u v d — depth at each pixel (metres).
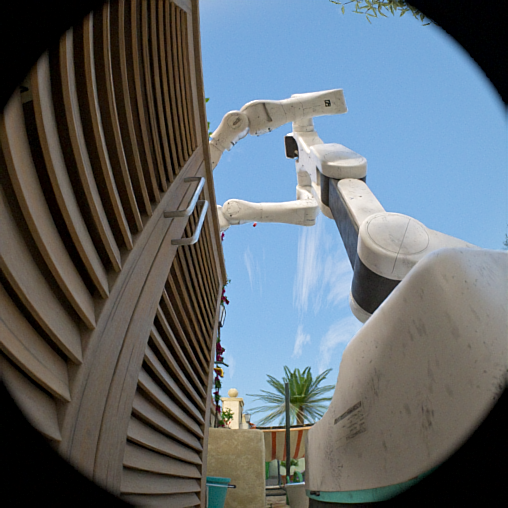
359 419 0.140
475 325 0.088
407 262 0.372
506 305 0.084
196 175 0.529
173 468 0.248
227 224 0.985
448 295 0.112
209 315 0.625
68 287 0.139
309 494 0.171
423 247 0.385
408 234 0.419
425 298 0.127
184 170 0.438
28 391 0.085
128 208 0.392
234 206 0.977
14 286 0.090
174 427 0.303
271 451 2.393
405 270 0.382
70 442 0.094
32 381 0.329
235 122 0.687
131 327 0.228
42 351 0.109
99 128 0.170
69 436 0.096
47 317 0.115
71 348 0.132
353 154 0.780
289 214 1.010
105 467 0.116
